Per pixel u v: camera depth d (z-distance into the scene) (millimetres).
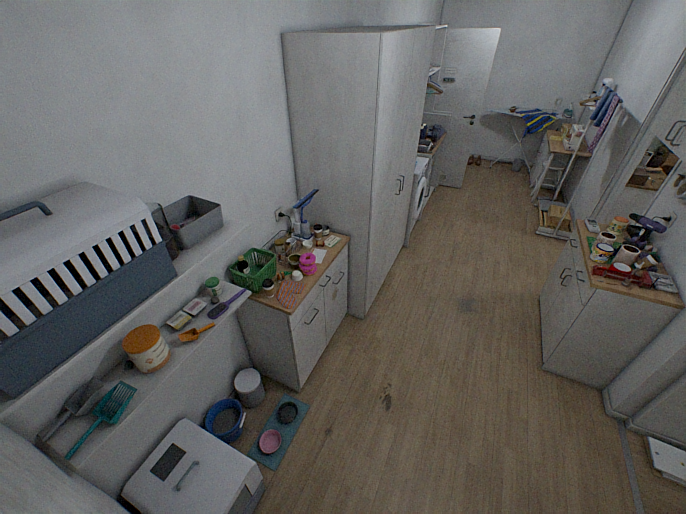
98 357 1226
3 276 656
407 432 1995
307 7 1839
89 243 784
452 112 4144
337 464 1860
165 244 978
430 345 2515
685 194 1795
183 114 1289
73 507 396
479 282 3092
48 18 849
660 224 1921
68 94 930
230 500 1412
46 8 840
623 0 3931
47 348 759
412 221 3693
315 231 2162
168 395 1624
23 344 712
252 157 1740
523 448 1910
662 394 1790
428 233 3798
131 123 1113
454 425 2024
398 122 2083
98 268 820
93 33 947
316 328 2145
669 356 1676
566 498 1710
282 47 1724
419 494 1737
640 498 1703
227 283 1697
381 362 2401
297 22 1792
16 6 790
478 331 2617
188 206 1344
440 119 4117
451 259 3389
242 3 1413
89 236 782
